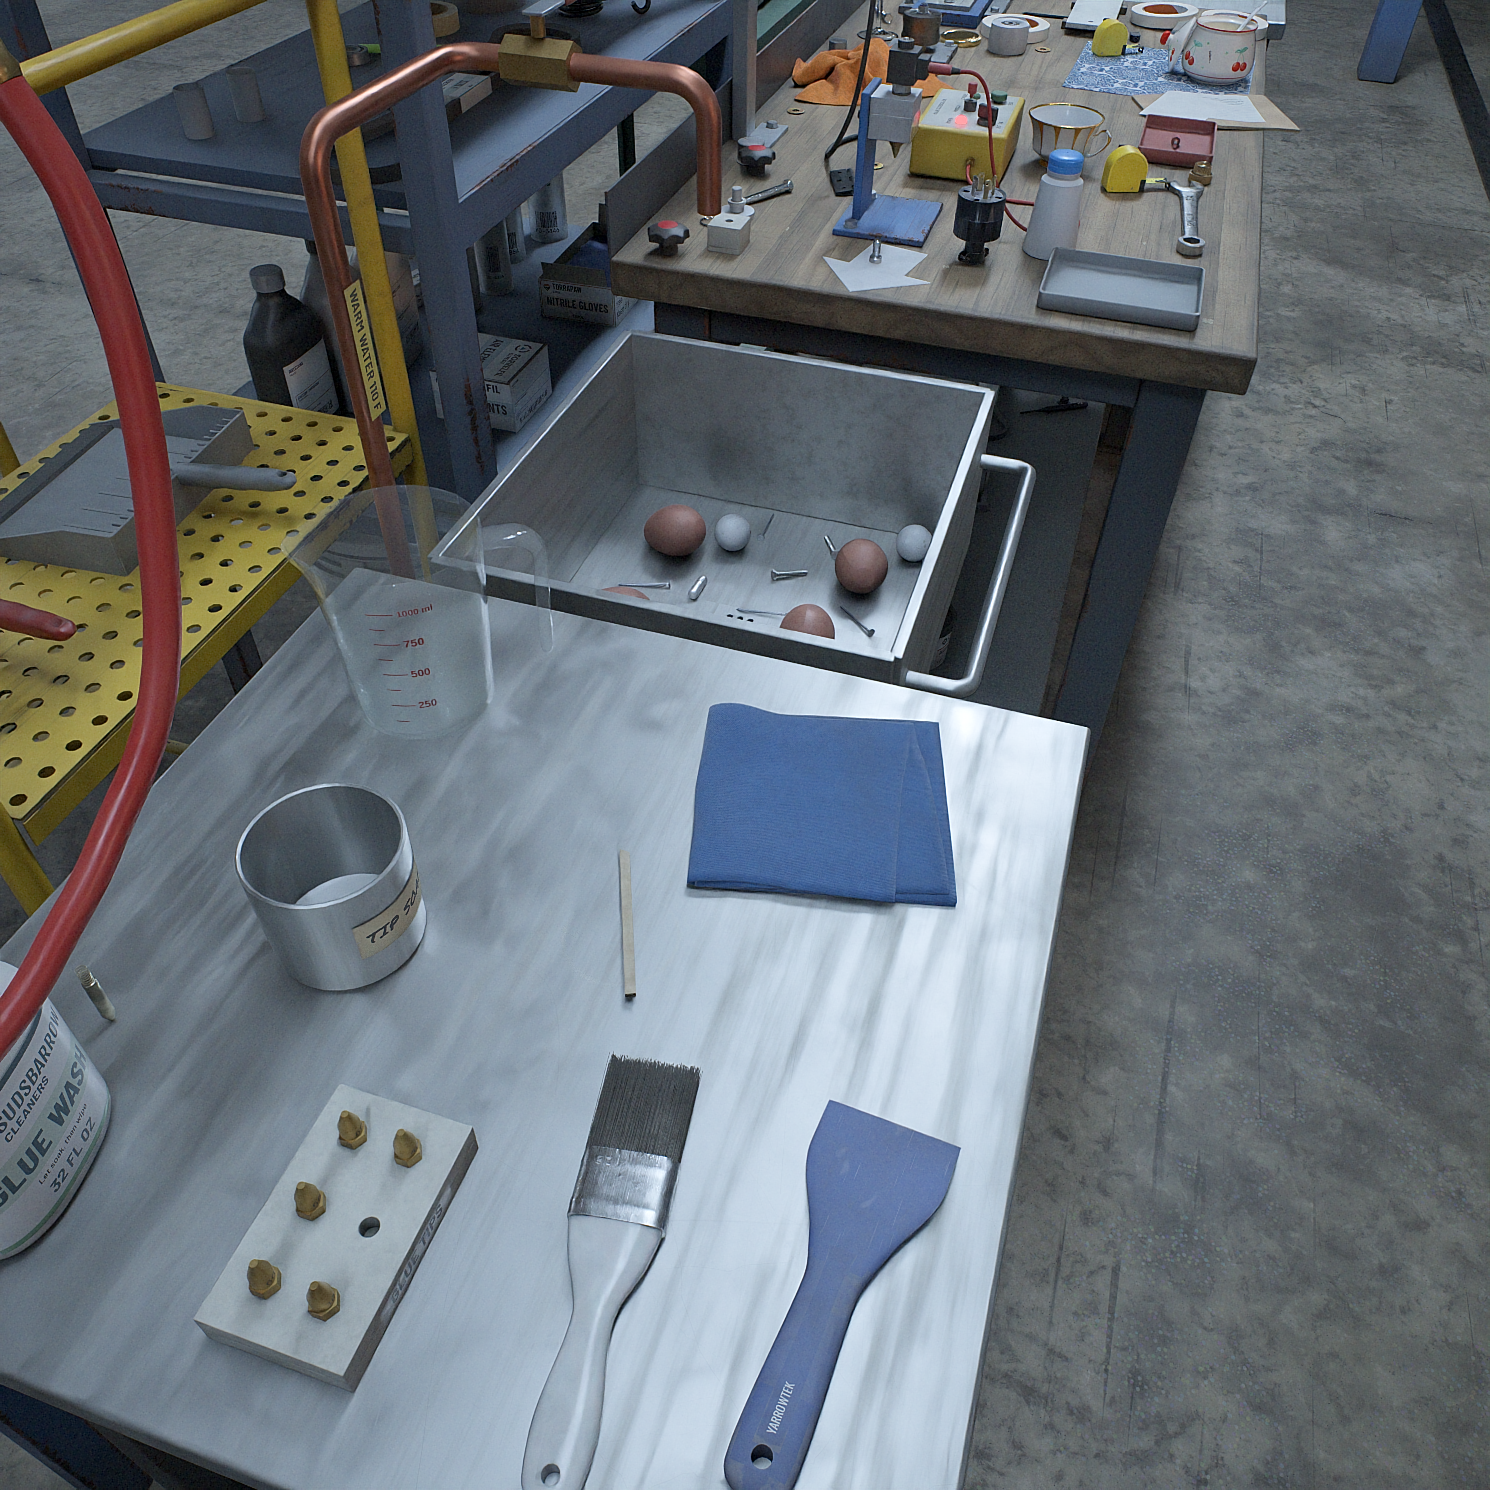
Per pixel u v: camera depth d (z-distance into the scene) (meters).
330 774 0.849
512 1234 0.619
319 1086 0.676
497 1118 0.664
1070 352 1.294
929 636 1.185
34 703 1.388
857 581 1.329
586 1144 0.639
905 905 0.775
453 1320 0.588
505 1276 0.603
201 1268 0.603
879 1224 0.615
